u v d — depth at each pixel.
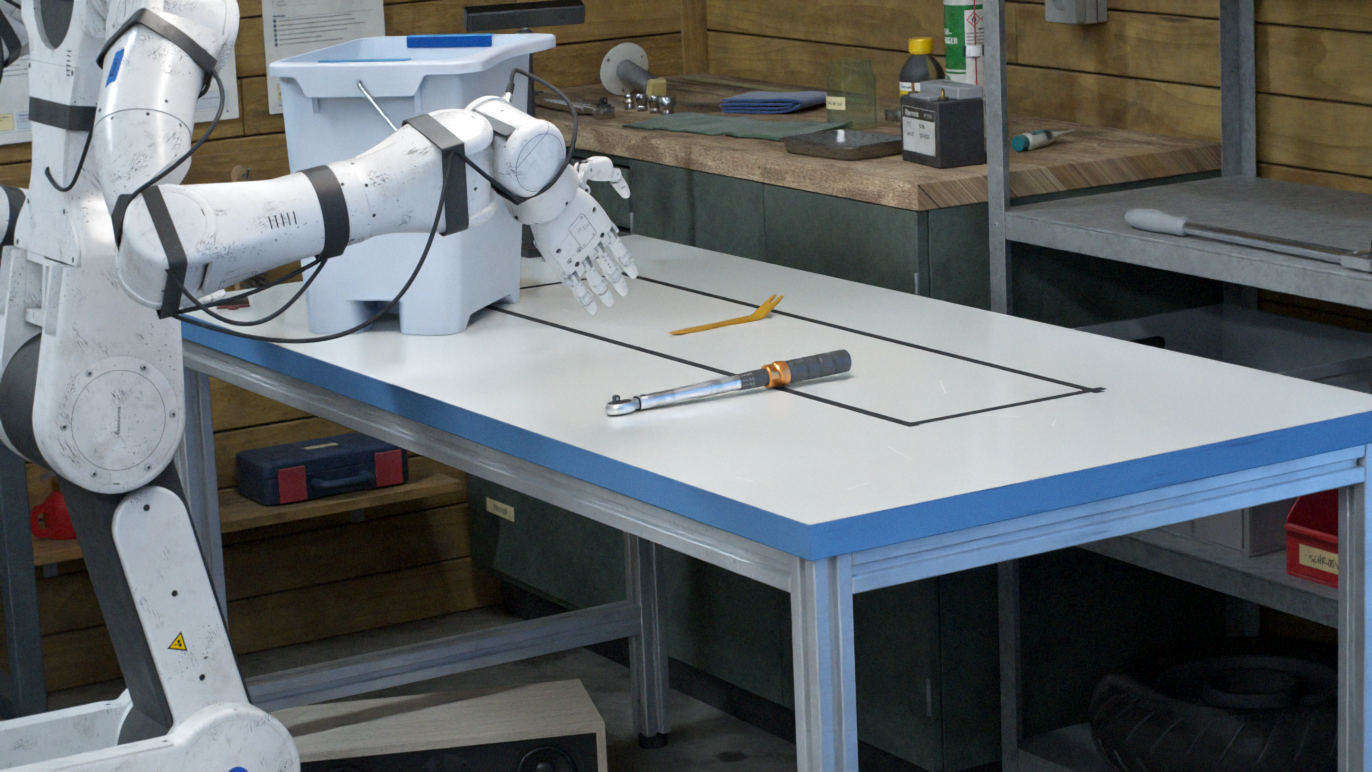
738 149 4.499
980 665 4.265
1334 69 4.167
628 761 4.631
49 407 3.220
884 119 4.764
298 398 3.865
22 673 4.397
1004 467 3.073
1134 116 4.546
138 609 3.342
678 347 3.743
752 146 4.524
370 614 5.370
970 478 3.035
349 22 5.180
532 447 3.332
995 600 4.262
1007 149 4.116
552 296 4.121
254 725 3.390
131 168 2.937
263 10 5.099
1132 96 4.544
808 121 4.703
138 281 2.935
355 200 2.991
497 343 3.818
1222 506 3.167
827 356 3.506
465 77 3.823
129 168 2.938
